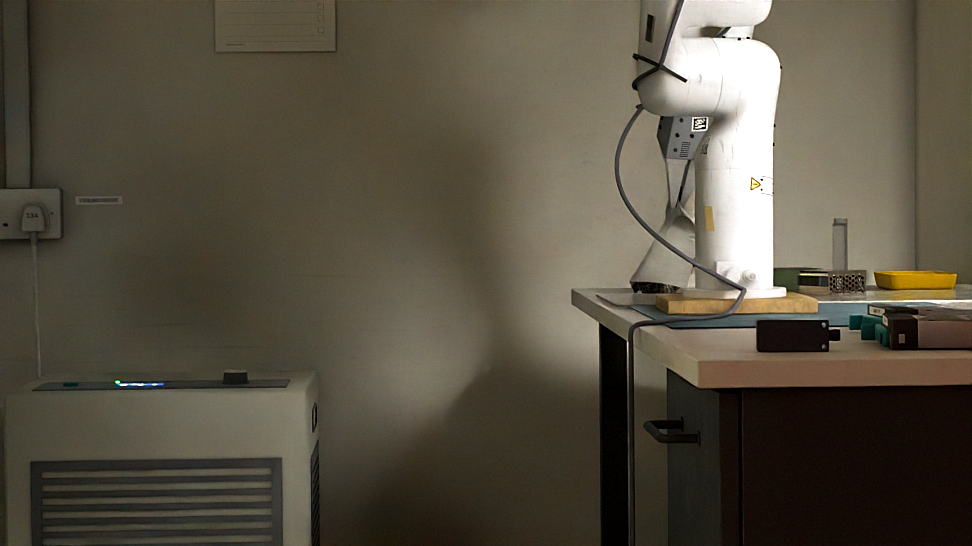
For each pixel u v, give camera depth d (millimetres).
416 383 3853
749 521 1938
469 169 3844
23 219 3755
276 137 3831
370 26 3830
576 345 3860
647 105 2641
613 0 3843
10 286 3824
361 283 3844
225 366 3841
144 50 3818
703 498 2048
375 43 3831
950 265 3624
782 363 1930
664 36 2597
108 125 3820
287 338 3843
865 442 1940
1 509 3836
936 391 1940
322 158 3835
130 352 3834
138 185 3825
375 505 3857
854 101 3863
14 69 3785
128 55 3818
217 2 3816
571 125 3848
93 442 3259
